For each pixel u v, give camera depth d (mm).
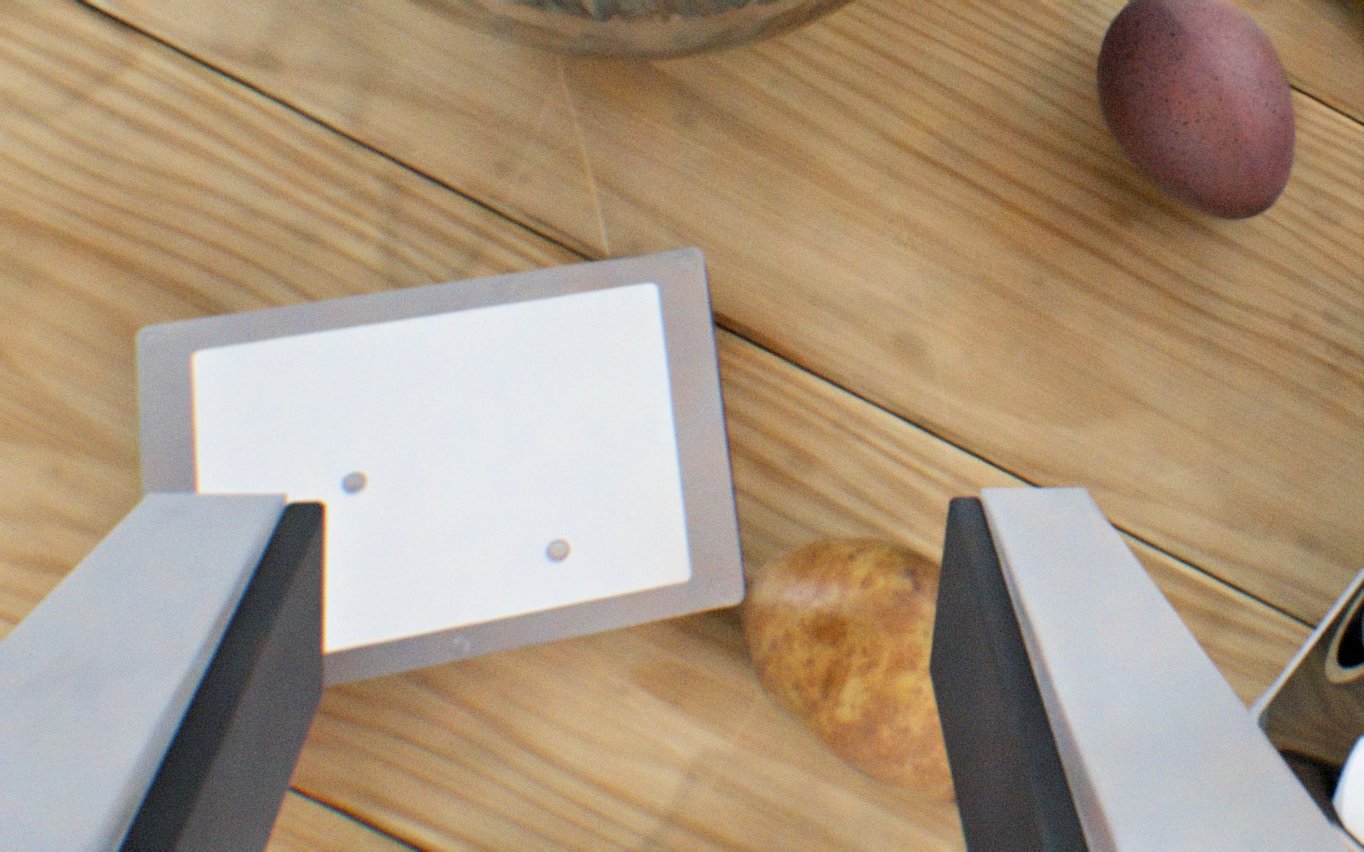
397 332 437
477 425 435
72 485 432
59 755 63
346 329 434
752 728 452
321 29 480
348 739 430
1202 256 521
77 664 69
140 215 455
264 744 76
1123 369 505
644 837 439
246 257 458
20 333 440
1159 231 520
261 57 474
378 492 425
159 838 63
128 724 66
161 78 466
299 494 421
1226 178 483
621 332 450
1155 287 515
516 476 433
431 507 427
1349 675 429
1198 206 494
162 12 471
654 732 447
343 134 482
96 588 75
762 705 455
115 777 62
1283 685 478
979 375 494
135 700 67
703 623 457
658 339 451
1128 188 522
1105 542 93
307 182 467
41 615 72
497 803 433
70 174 454
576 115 490
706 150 495
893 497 478
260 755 76
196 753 67
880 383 487
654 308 453
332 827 424
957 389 492
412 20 487
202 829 66
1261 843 67
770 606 426
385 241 467
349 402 429
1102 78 493
